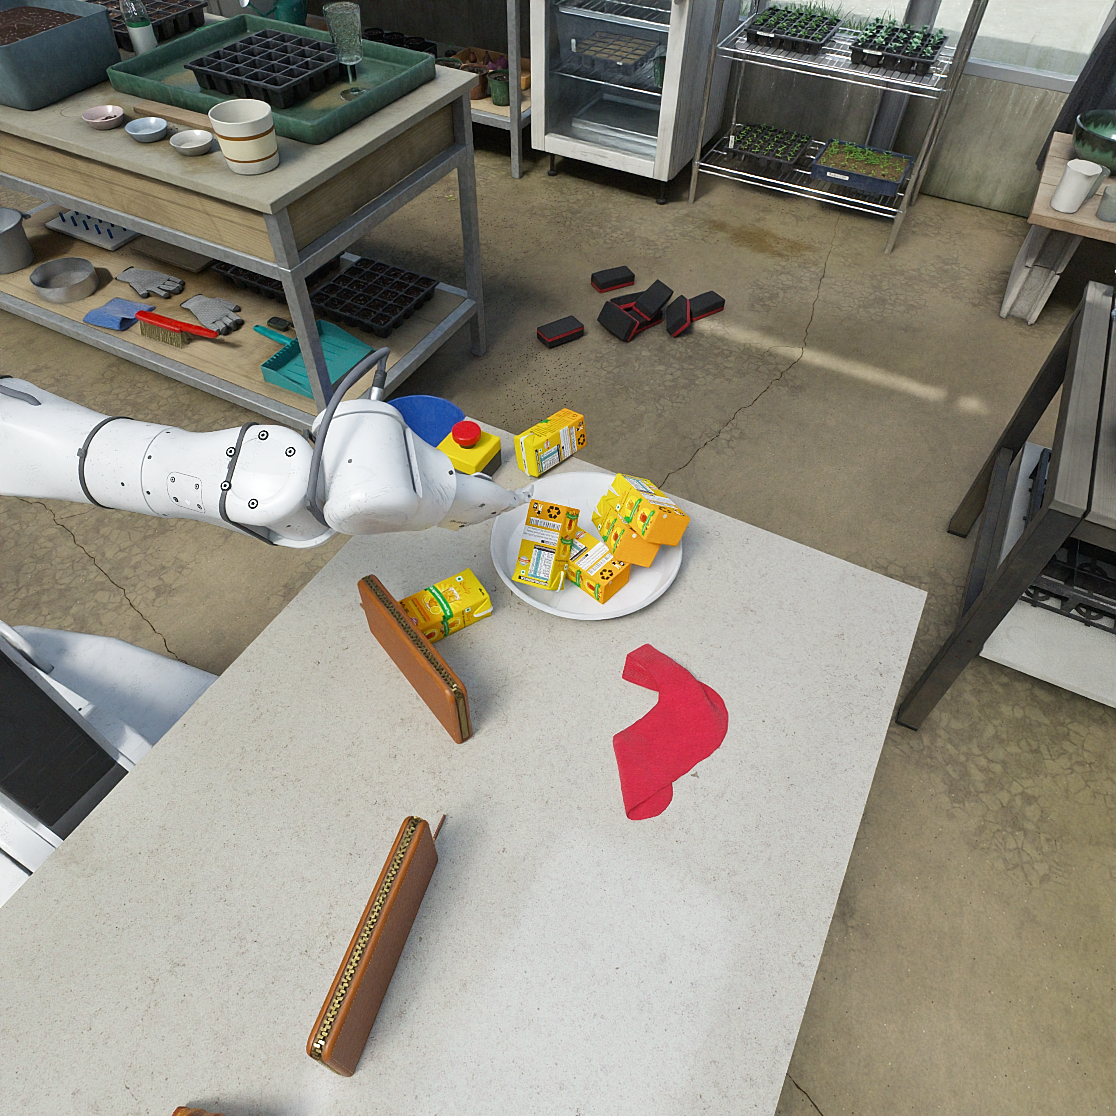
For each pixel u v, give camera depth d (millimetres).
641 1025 699
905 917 1443
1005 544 1602
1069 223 2301
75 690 1287
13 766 956
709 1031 697
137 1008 700
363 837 801
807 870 788
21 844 997
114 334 2212
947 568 1979
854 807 831
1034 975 1385
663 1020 702
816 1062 1295
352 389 2076
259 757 855
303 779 840
